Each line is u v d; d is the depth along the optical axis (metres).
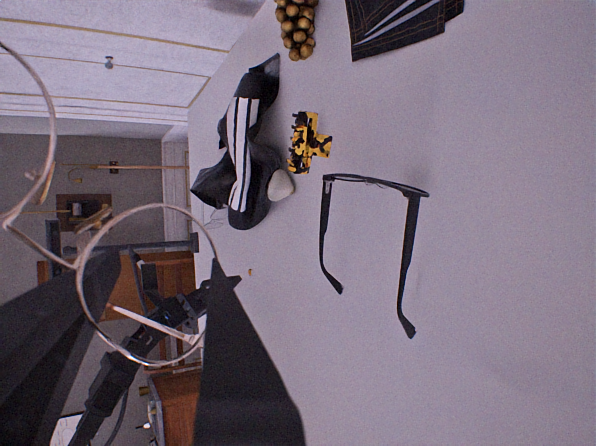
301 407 0.560
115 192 2.595
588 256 0.223
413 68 0.347
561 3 0.228
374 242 0.405
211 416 0.063
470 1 0.288
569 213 0.233
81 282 0.093
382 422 0.400
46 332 0.085
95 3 1.063
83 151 2.498
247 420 0.063
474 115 0.293
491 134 0.281
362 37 0.388
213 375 0.078
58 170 2.411
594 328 0.220
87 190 2.500
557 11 0.230
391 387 0.387
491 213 0.284
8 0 0.980
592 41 0.214
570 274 0.233
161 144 2.780
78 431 0.503
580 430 0.225
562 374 0.237
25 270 2.278
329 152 0.470
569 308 0.234
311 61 0.504
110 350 2.515
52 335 0.088
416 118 0.347
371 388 0.415
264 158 0.608
